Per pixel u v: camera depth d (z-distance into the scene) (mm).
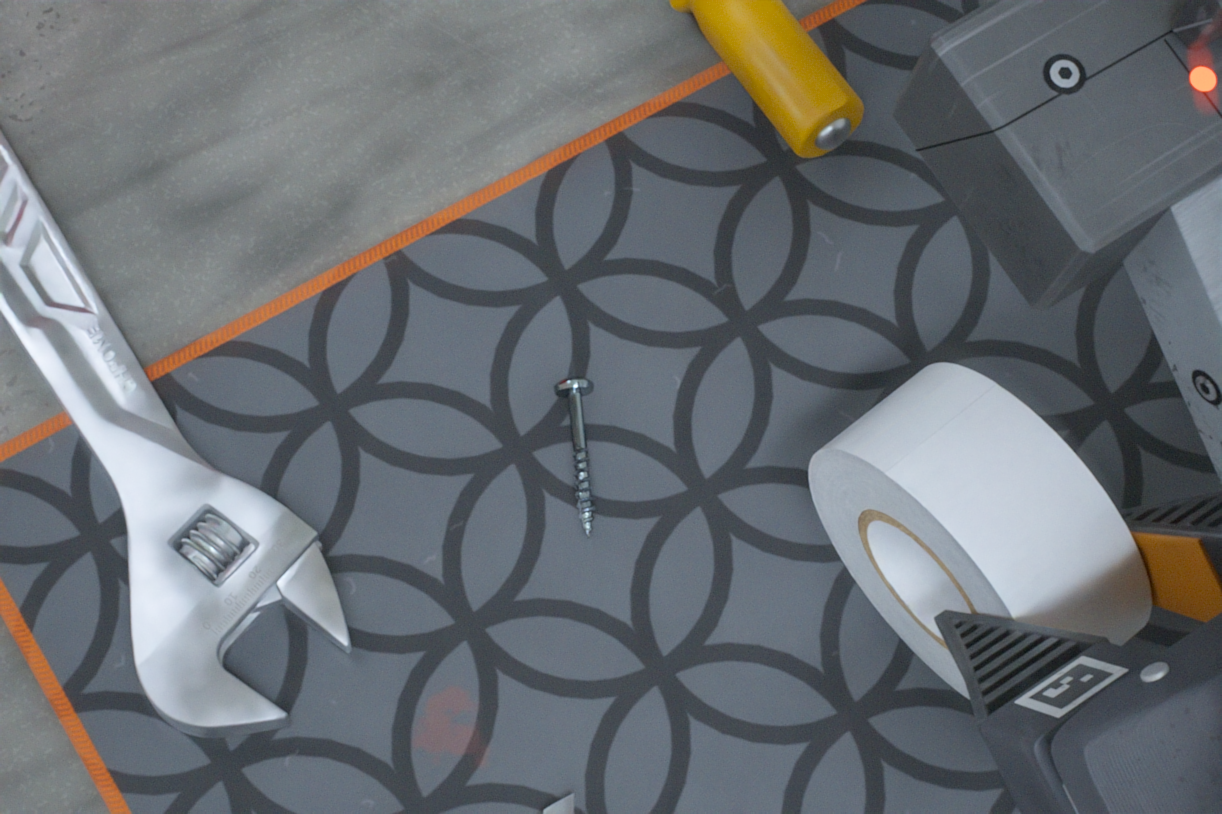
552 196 695
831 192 697
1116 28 435
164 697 625
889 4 720
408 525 658
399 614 649
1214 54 436
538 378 675
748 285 686
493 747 637
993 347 681
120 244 690
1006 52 431
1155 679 492
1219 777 483
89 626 646
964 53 430
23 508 657
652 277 686
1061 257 431
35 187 695
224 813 629
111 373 663
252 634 646
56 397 664
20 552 653
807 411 673
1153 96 432
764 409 673
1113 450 671
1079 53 433
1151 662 500
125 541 655
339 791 632
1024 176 427
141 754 634
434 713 640
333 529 657
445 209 692
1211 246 435
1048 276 439
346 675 643
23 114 704
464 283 684
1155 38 435
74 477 661
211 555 640
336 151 702
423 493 662
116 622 647
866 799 635
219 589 636
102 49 712
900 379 677
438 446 667
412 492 662
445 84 711
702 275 687
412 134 704
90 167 698
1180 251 436
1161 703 483
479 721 640
